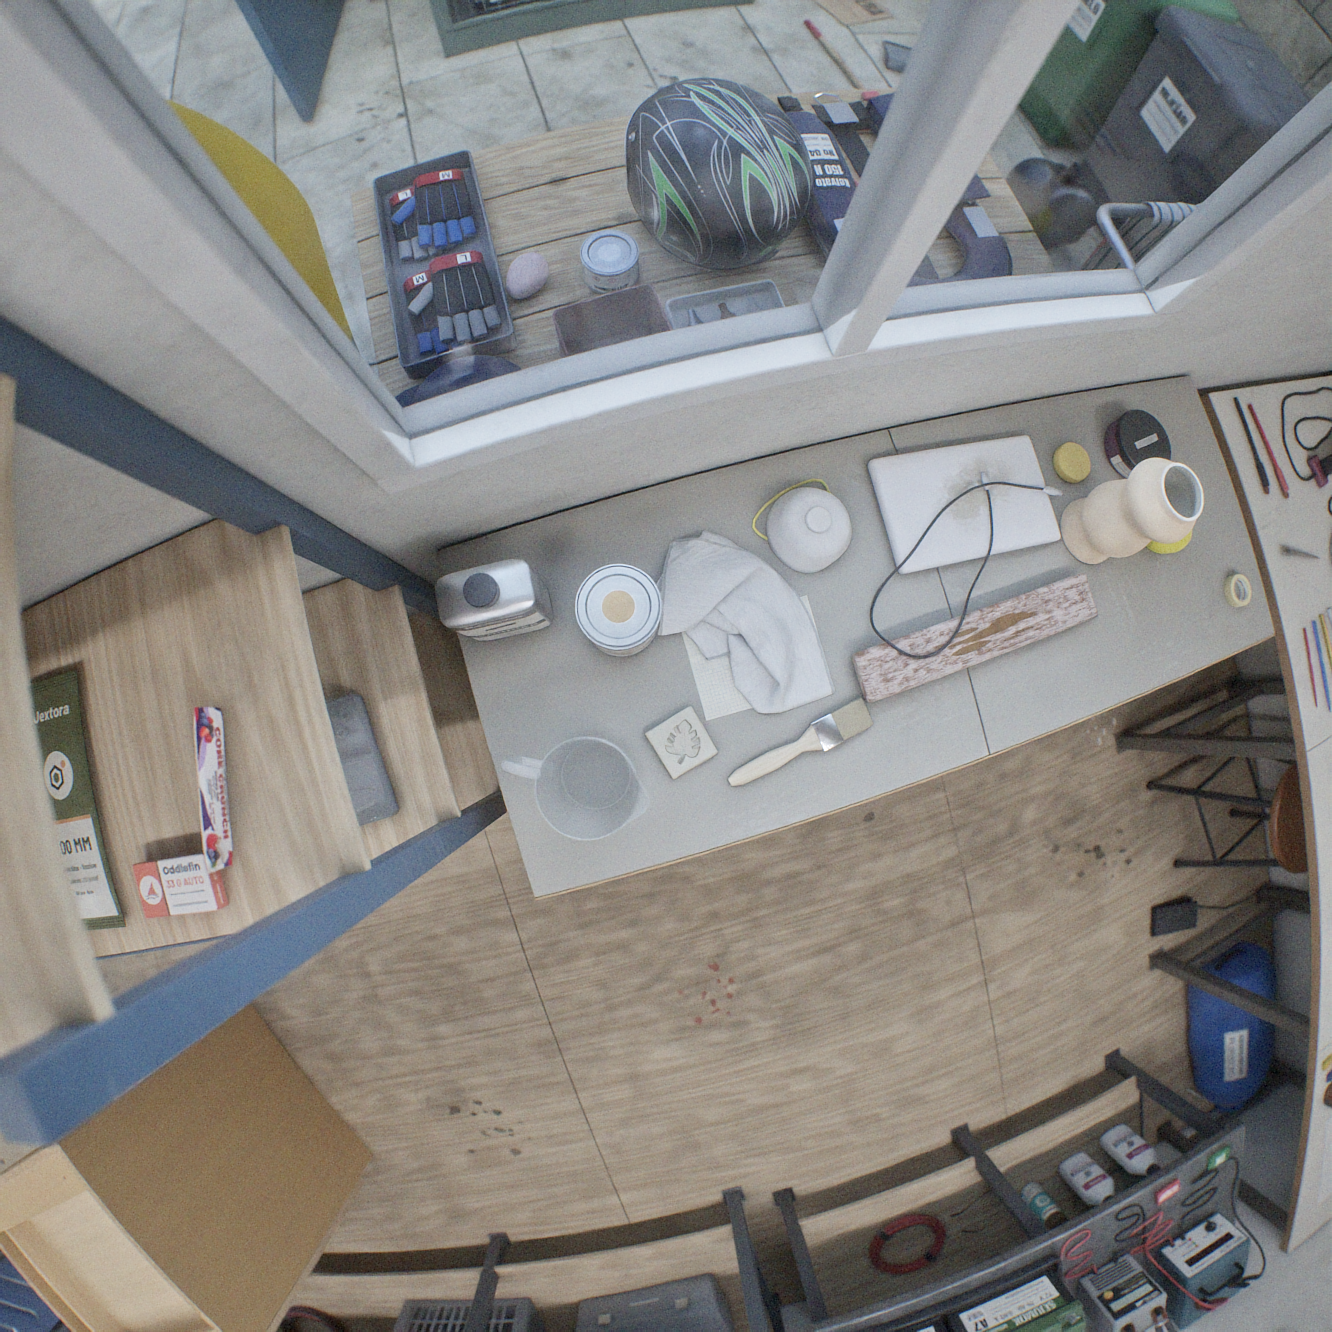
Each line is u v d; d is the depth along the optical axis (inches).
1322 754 41.29
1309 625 41.90
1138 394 39.04
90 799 22.73
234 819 23.33
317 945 18.02
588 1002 69.04
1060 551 38.27
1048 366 33.51
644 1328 54.11
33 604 23.89
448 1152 67.65
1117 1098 62.01
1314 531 42.40
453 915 69.44
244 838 23.29
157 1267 33.36
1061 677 37.82
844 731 36.94
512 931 69.42
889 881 70.08
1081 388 38.82
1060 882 70.17
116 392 14.18
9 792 9.37
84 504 18.78
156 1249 34.56
